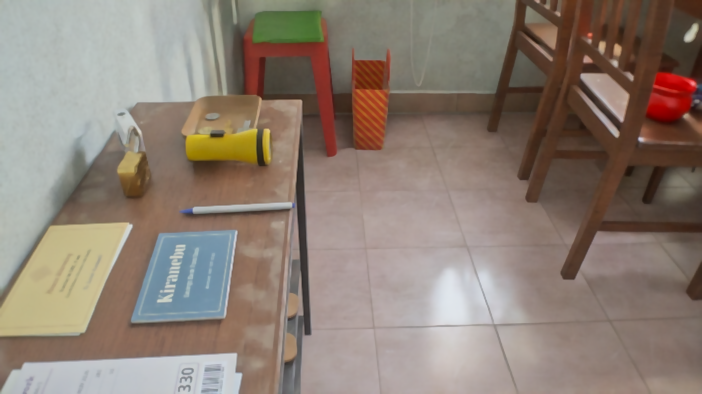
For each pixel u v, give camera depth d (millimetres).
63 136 666
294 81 2201
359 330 1274
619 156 1190
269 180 696
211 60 1542
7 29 543
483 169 1908
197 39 1375
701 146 1159
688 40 2144
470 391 1132
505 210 1696
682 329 1276
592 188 1813
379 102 1885
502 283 1414
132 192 656
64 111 669
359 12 2041
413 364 1191
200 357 452
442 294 1378
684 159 1199
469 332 1271
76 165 701
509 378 1160
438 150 2023
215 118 838
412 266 1469
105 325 484
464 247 1539
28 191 584
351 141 2077
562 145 2069
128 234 598
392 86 2230
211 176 703
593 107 1354
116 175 704
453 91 2251
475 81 2229
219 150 701
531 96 2272
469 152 2012
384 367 1184
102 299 512
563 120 1554
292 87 2217
